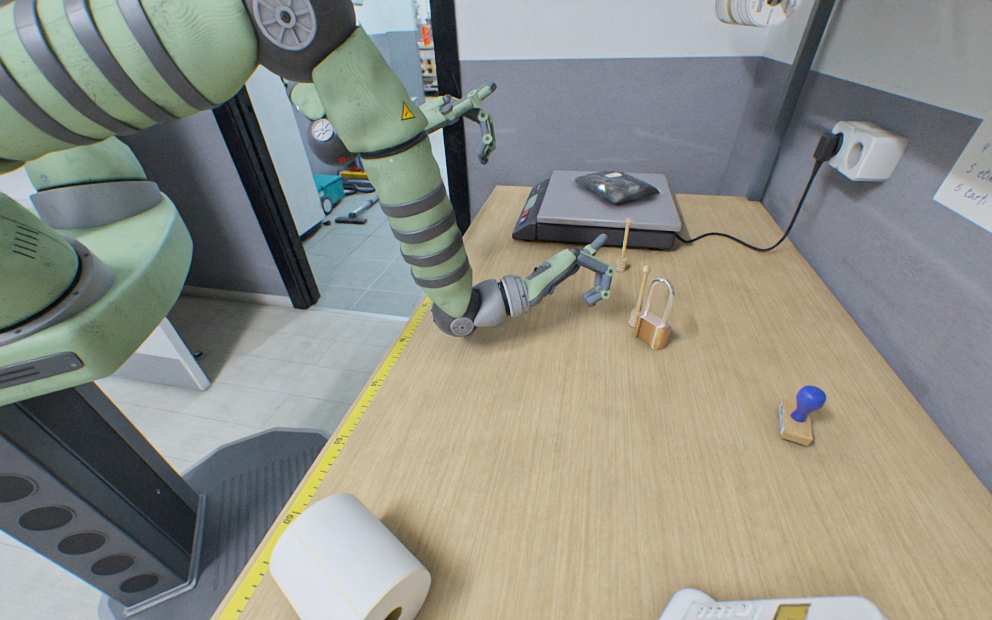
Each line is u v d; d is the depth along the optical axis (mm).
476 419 521
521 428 508
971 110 509
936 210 543
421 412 533
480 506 428
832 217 772
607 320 681
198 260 2277
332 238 3061
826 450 470
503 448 485
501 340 647
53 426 695
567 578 371
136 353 1739
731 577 368
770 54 1148
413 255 490
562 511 421
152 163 1944
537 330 665
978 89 502
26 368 441
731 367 583
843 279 719
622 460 467
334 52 338
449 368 598
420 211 444
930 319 534
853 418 505
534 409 532
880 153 620
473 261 859
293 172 2788
